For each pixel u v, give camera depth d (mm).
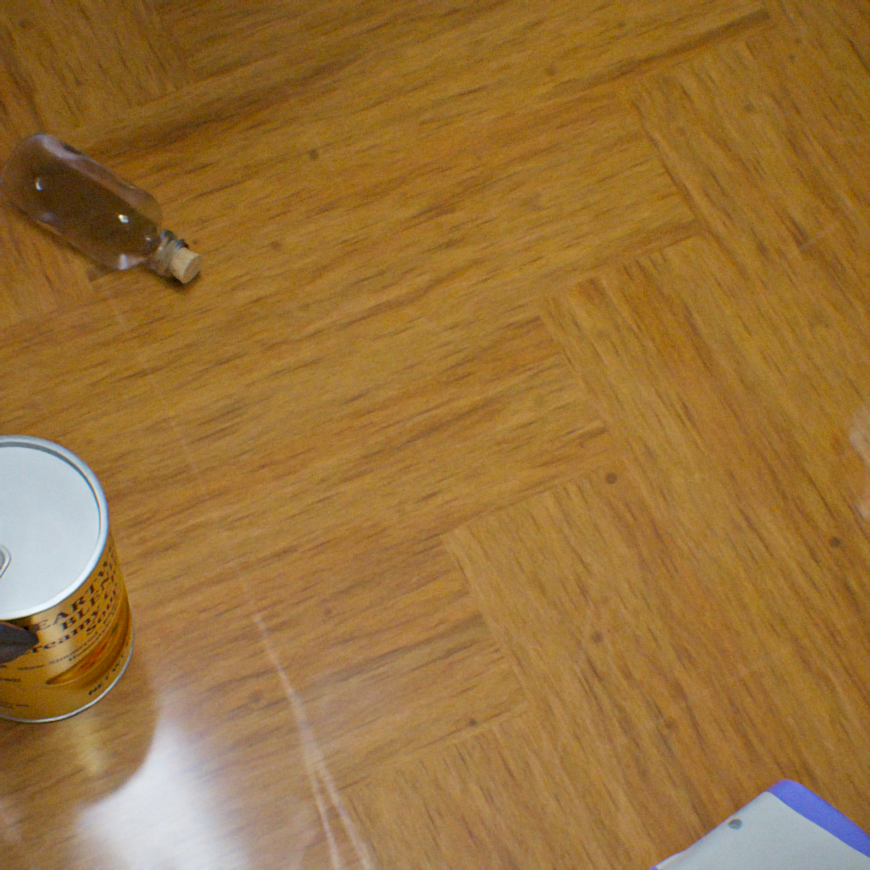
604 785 1057
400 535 1112
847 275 1180
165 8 1251
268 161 1208
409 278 1176
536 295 1173
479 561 1106
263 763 1060
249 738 1065
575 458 1131
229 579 1101
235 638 1087
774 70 1237
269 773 1058
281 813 1049
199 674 1079
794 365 1156
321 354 1156
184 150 1210
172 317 1165
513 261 1182
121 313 1166
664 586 1101
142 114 1220
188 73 1232
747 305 1171
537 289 1174
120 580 1038
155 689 1075
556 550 1109
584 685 1078
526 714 1072
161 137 1214
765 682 1080
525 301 1171
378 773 1058
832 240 1189
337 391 1147
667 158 1211
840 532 1115
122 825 1046
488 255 1183
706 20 1251
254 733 1066
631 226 1192
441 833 1046
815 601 1099
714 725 1070
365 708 1072
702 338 1162
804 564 1107
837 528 1116
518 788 1056
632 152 1212
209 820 1047
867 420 1142
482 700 1075
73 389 1146
